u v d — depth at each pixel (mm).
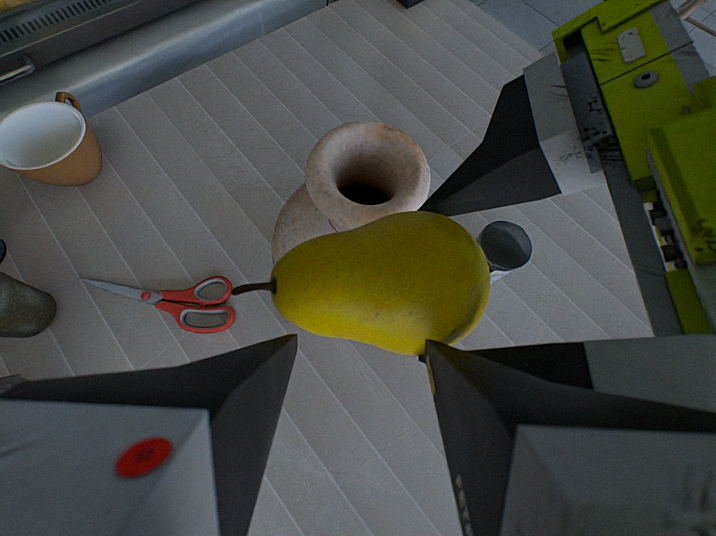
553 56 116
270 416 77
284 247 272
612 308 452
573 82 118
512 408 51
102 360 389
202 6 620
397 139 205
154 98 536
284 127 531
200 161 497
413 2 652
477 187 134
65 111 435
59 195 463
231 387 55
